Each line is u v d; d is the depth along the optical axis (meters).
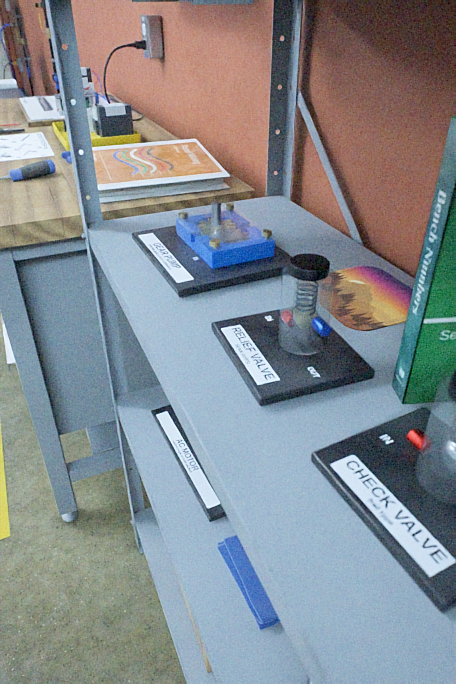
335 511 0.404
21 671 1.154
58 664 1.166
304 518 0.399
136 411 1.098
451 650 0.318
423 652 0.318
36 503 1.535
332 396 0.519
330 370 0.531
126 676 1.145
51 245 1.052
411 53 0.677
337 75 0.829
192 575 0.788
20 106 1.889
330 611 0.339
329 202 0.930
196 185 1.135
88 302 1.204
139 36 1.770
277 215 0.943
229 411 0.502
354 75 0.791
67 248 1.068
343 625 0.331
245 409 0.504
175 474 0.953
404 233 0.766
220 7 1.157
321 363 0.541
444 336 0.466
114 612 1.263
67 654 1.184
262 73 1.049
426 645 0.321
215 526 0.860
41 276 1.128
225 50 1.182
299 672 0.674
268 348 0.564
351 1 0.760
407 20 0.671
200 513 0.881
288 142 0.972
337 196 0.872
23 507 1.524
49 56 4.125
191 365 0.564
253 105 1.116
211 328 0.613
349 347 0.565
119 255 0.802
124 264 0.776
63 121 1.582
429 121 0.675
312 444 0.464
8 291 1.061
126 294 0.698
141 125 1.690
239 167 1.253
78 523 1.477
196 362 0.569
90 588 1.315
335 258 0.789
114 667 1.160
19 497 1.554
